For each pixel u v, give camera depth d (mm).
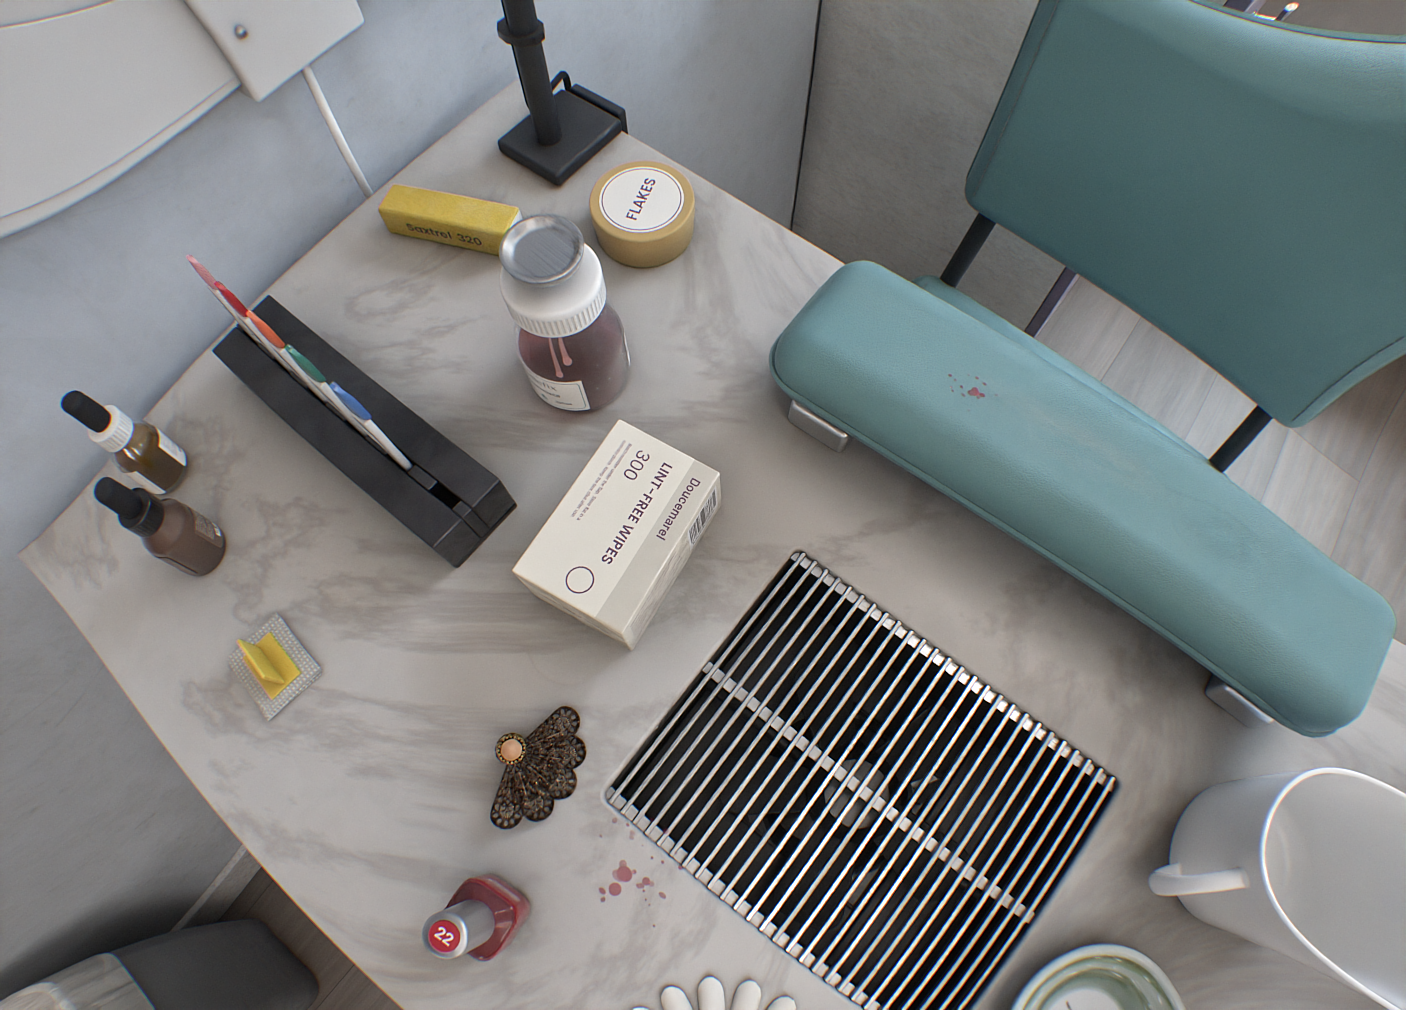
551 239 367
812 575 429
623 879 367
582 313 377
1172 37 495
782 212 1223
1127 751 385
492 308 485
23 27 317
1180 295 645
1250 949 346
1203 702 393
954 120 911
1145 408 1310
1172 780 379
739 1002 344
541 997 347
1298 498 1248
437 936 288
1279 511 1239
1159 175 580
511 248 364
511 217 480
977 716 455
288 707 397
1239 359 642
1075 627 409
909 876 417
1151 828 371
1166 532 350
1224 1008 338
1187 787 377
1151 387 1325
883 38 876
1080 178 636
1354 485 1256
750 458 446
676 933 358
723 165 970
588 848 372
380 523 434
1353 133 472
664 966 353
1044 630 409
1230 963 344
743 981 350
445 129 571
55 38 321
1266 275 568
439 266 497
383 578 422
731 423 455
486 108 549
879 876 367
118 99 340
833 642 498
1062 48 557
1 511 432
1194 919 352
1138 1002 330
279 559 426
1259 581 341
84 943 802
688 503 384
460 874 368
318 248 505
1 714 525
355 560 426
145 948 784
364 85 479
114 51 332
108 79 335
